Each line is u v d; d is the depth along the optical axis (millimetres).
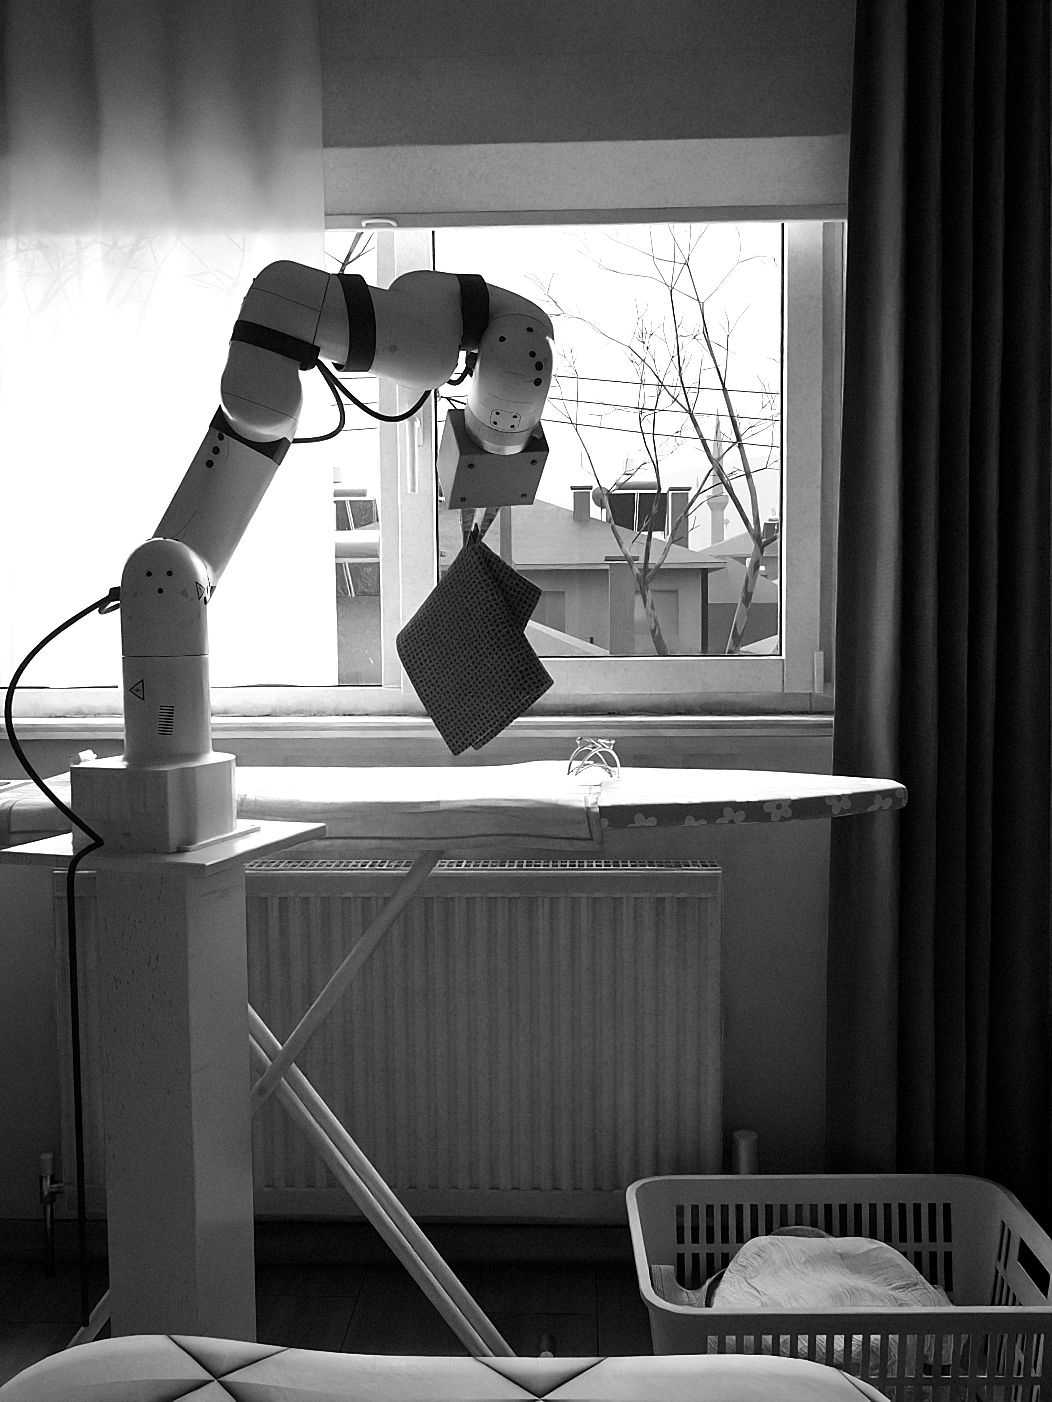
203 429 1942
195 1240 1180
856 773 1966
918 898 1922
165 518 1292
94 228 1978
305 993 2045
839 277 2091
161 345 1958
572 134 2006
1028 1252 1965
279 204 2032
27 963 2159
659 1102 2034
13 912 2153
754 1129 2129
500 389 1218
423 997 2032
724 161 2000
